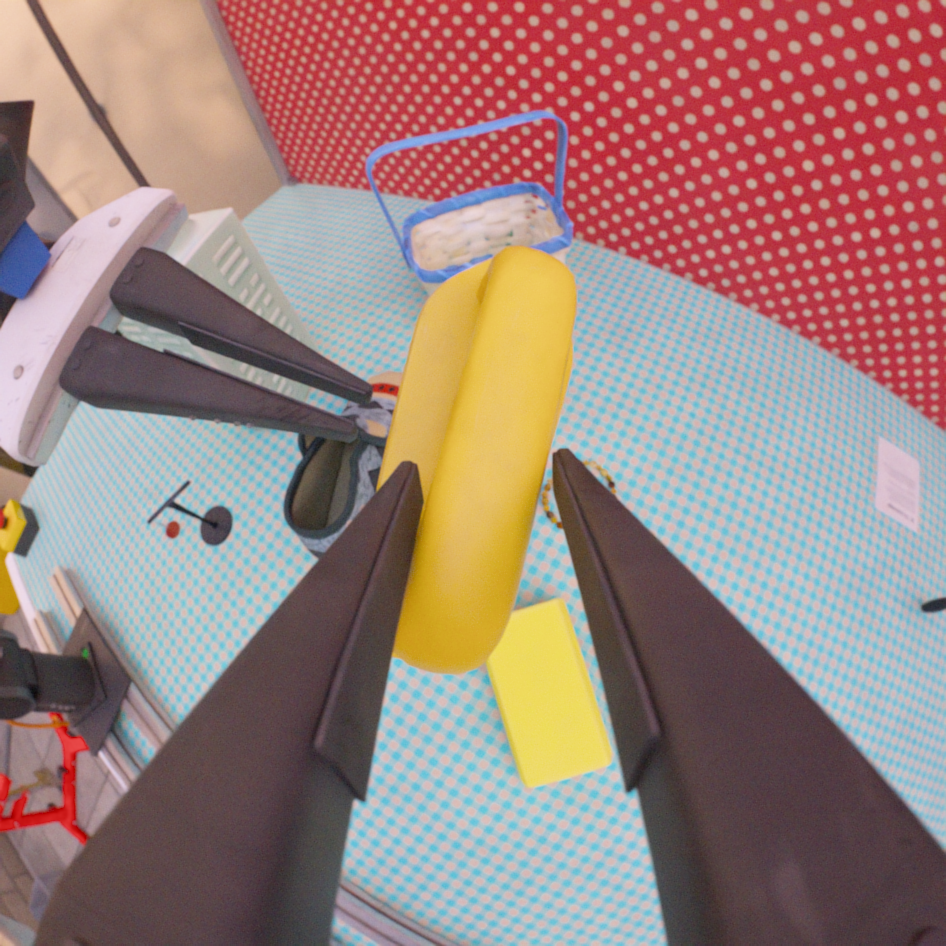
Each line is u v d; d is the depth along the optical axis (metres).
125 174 1.352
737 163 0.335
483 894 0.266
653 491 0.406
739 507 0.388
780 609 0.342
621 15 0.252
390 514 0.086
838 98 0.203
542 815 0.297
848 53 0.158
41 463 0.109
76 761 0.999
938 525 0.337
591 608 0.068
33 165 0.897
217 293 0.133
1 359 0.093
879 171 0.231
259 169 2.039
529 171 0.501
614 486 0.408
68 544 0.457
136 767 0.315
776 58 0.210
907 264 0.281
